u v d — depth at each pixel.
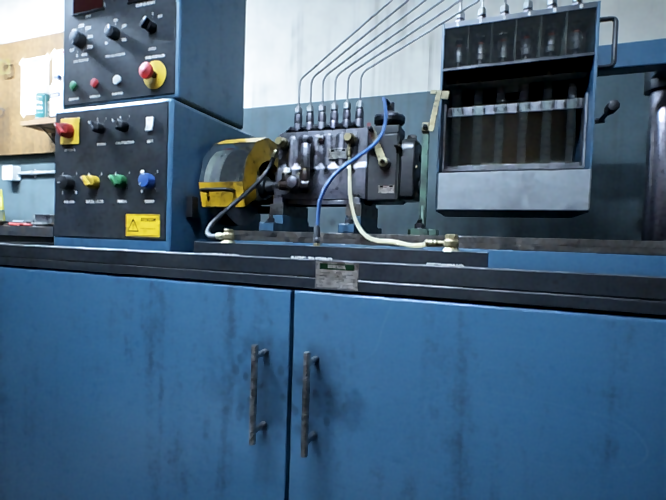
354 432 0.680
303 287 0.706
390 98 1.610
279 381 0.726
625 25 1.339
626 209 1.346
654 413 0.536
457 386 0.622
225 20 1.205
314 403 0.704
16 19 2.349
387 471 0.661
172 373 0.808
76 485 0.905
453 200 0.945
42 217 1.806
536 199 0.886
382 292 0.657
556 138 1.097
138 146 1.055
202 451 0.786
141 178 1.025
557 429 0.576
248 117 1.832
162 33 1.048
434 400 0.634
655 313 0.533
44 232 1.612
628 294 0.543
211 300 0.774
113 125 1.083
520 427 0.592
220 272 0.763
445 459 0.629
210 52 1.149
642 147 1.328
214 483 0.778
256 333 0.741
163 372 0.816
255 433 0.701
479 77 1.002
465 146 1.177
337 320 0.687
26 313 0.952
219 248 0.841
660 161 1.073
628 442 0.547
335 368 0.689
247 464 0.752
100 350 0.874
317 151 1.079
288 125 1.765
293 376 0.717
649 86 1.087
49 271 0.924
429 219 1.565
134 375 0.842
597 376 0.558
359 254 0.738
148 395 0.830
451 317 0.623
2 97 2.341
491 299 0.601
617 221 1.355
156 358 0.821
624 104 1.343
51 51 2.198
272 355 0.730
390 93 1.610
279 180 1.072
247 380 0.749
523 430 0.591
